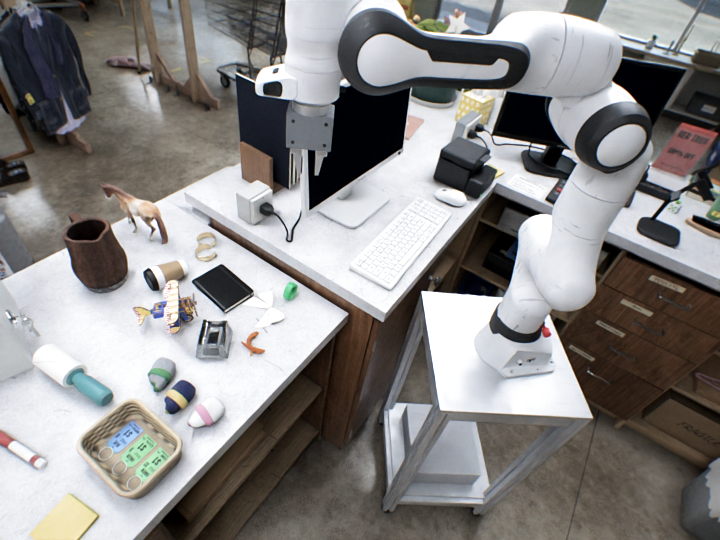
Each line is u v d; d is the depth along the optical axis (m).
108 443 0.823
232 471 1.188
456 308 1.234
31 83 2.570
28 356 0.913
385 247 1.213
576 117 0.644
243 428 0.904
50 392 0.890
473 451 1.524
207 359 0.992
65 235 0.985
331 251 1.209
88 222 1.044
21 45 2.450
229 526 1.396
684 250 1.421
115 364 0.954
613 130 0.595
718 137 4.753
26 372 0.915
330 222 1.304
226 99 3.961
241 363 0.995
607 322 1.650
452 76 0.541
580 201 0.762
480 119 1.832
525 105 1.573
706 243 1.468
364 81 0.527
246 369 0.985
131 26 5.156
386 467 1.568
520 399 1.038
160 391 0.921
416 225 1.312
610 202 0.739
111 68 4.185
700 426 1.718
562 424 1.050
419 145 1.741
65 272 1.131
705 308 1.410
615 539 1.594
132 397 0.903
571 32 0.565
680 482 1.785
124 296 1.096
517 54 0.536
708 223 1.509
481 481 1.549
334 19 0.557
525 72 0.558
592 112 0.620
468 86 0.556
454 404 1.008
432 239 1.302
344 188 1.242
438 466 1.471
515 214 1.642
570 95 0.629
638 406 1.772
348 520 1.540
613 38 0.578
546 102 0.736
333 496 1.593
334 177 1.169
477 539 1.542
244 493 1.474
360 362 1.262
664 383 1.646
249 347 1.016
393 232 1.265
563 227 0.806
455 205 1.439
